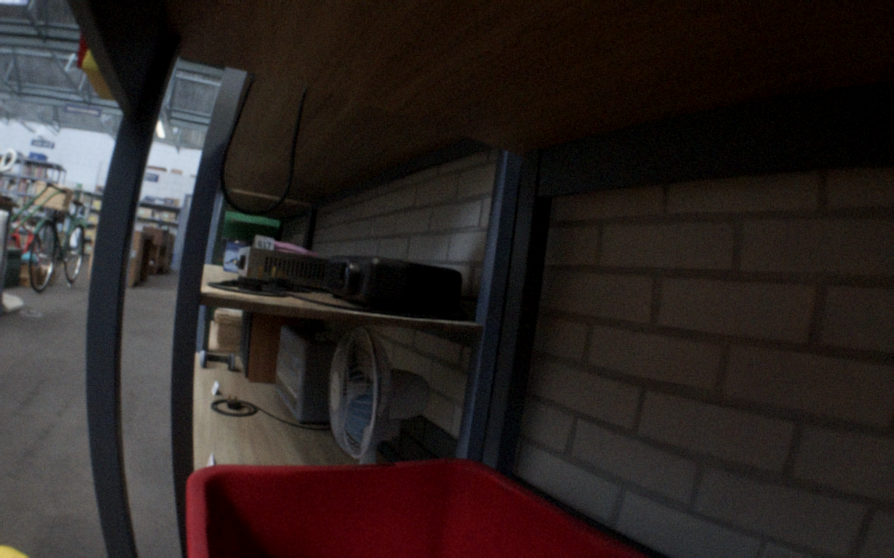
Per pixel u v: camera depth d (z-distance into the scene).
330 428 1.276
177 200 10.523
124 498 0.367
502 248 0.802
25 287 2.662
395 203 1.337
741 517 0.382
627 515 0.516
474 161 0.987
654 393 0.527
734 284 0.456
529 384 0.735
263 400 1.416
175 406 0.504
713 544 0.400
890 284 0.294
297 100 0.814
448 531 0.523
